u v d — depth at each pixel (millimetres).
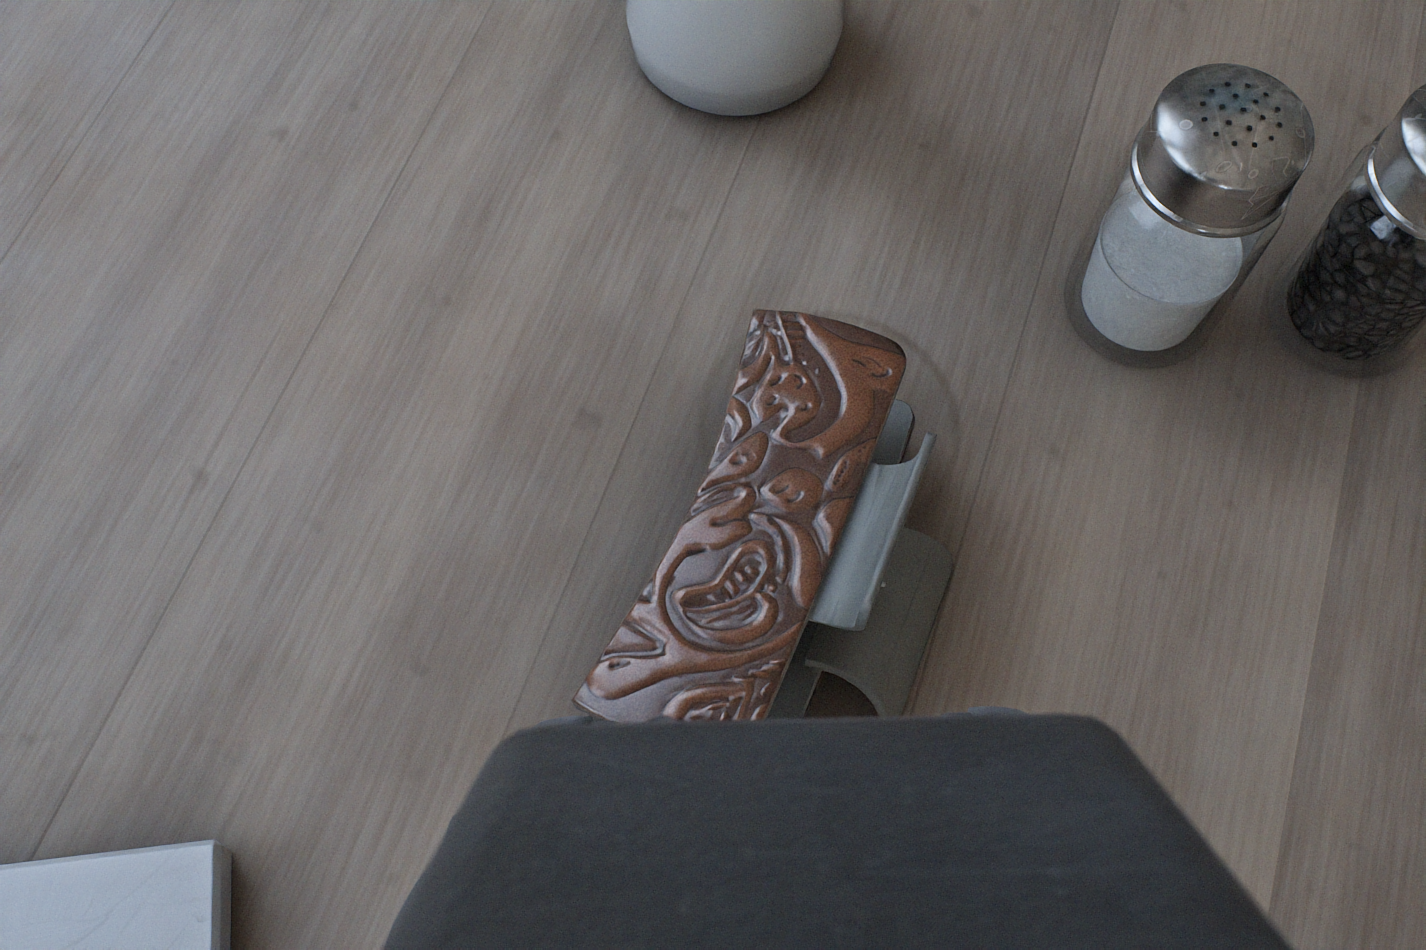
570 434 370
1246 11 436
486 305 386
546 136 410
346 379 375
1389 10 438
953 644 348
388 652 344
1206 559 359
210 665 342
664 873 53
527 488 363
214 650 343
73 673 340
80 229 393
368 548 355
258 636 345
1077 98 421
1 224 393
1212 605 354
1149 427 375
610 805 61
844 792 61
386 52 422
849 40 428
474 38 425
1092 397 378
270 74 417
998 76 423
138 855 311
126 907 306
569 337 382
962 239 399
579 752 68
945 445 371
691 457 368
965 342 384
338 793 329
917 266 394
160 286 386
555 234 396
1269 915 323
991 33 430
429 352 379
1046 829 56
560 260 392
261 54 420
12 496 359
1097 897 50
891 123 415
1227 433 375
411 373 376
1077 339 386
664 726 71
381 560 354
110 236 392
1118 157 412
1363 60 429
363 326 382
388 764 333
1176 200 325
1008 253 397
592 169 405
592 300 387
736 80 397
